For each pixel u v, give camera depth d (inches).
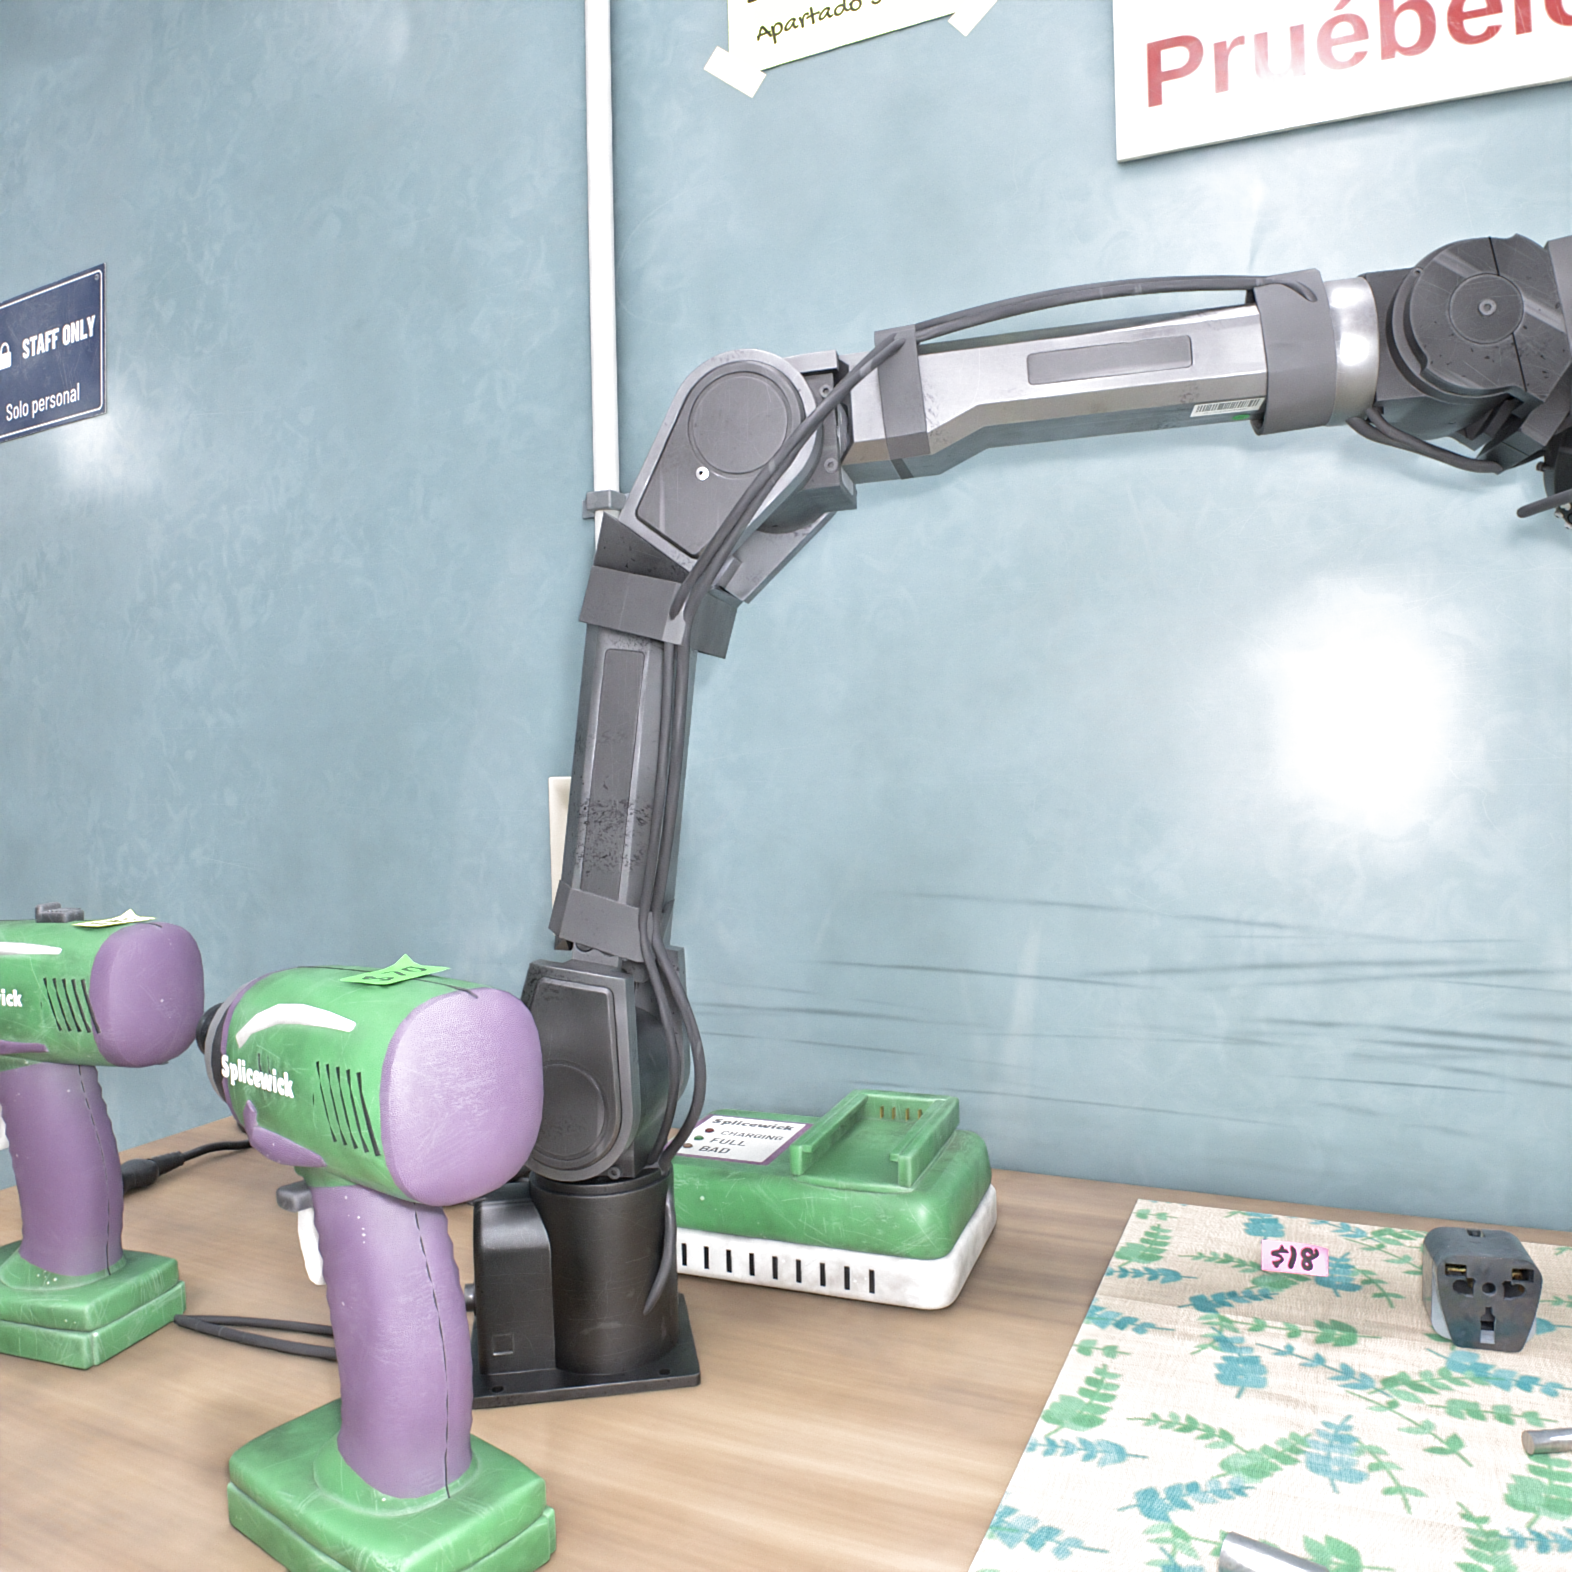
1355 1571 13.95
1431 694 24.92
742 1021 32.48
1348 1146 25.86
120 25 43.22
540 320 34.83
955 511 29.45
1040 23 28.11
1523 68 23.49
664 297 32.94
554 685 34.93
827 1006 31.35
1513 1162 24.43
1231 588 26.66
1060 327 17.70
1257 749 26.51
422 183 36.72
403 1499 14.06
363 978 14.33
